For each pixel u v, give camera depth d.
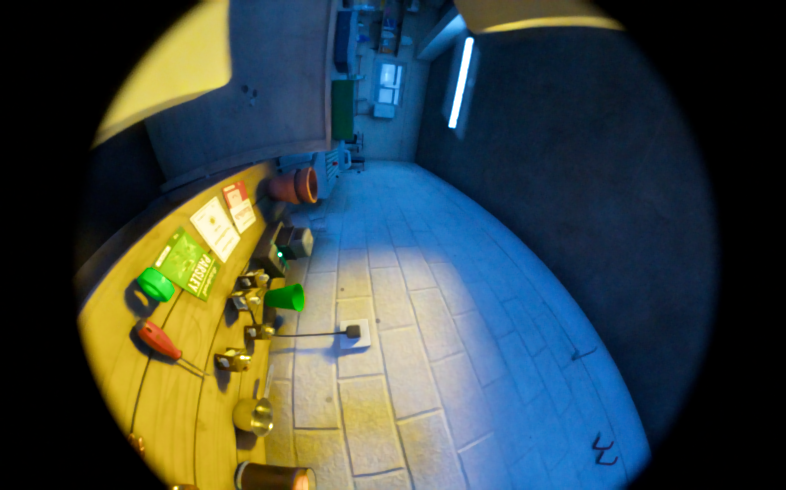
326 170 0.847
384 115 1.936
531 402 0.246
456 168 1.595
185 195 0.250
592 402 0.173
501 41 0.399
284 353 0.311
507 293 0.559
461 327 0.439
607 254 0.373
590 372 0.260
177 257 0.096
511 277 0.636
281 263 0.361
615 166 0.248
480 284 0.584
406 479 0.133
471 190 1.422
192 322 0.108
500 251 0.787
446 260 0.669
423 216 0.959
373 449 0.184
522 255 0.796
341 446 0.179
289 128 0.373
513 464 0.125
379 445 0.193
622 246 0.294
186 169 0.264
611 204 0.321
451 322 0.451
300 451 0.147
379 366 0.337
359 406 0.256
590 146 0.333
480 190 1.297
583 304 0.496
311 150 0.431
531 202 0.812
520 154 0.792
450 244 0.765
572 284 0.574
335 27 0.141
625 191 0.237
